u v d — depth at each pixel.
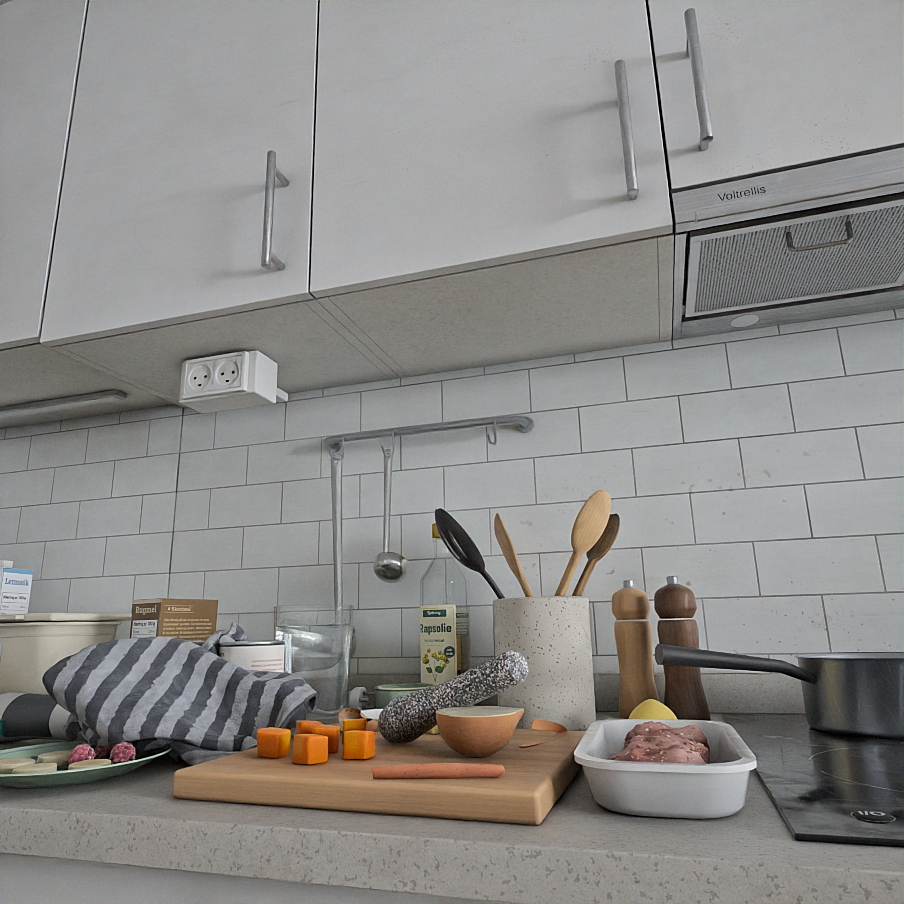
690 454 0.979
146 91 1.047
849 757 0.568
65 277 1.003
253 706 0.648
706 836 0.381
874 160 0.679
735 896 0.338
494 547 1.035
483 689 0.547
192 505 1.226
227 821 0.434
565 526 1.010
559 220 0.773
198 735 0.608
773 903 0.333
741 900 0.337
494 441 1.024
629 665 0.870
